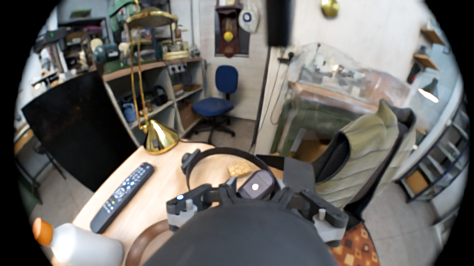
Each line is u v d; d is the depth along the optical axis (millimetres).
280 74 719
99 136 434
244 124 1867
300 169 226
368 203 289
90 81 319
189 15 1076
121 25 477
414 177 688
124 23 456
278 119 945
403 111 168
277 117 935
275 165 279
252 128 1789
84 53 341
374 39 367
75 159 300
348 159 214
